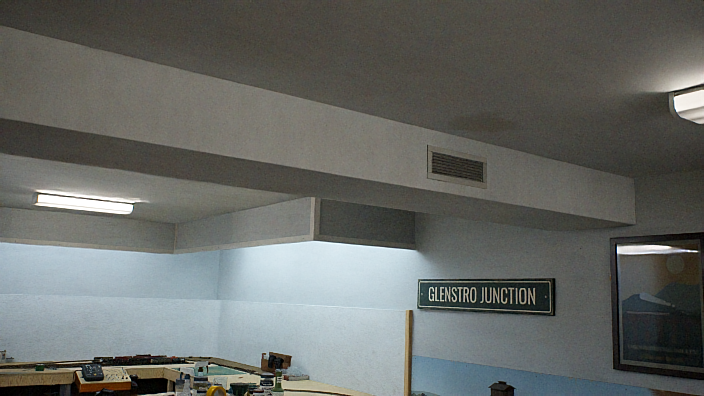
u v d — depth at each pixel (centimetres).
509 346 347.1
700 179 274.1
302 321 519.4
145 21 143.1
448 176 226.6
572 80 171.3
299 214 391.9
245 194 386.5
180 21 142.5
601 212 280.5
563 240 327.0
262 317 575.8
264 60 164.4
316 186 221.5
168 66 170.4
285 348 536.3
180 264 647.8
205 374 509.3
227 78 179.2
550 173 262.2
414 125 220.8
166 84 169.5
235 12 137.0
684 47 147.2
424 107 199.8
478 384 360.6
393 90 184.6
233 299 634.1
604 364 300.2
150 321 621.8
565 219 284.7
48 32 151.1
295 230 393.6
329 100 196.0
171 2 133.3
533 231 343.2
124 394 602.5
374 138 209.4
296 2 131.3
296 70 170.9
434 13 134.2
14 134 160.7
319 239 375.8
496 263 361.6
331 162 198.2
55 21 144.8
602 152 250.3
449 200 242.2
